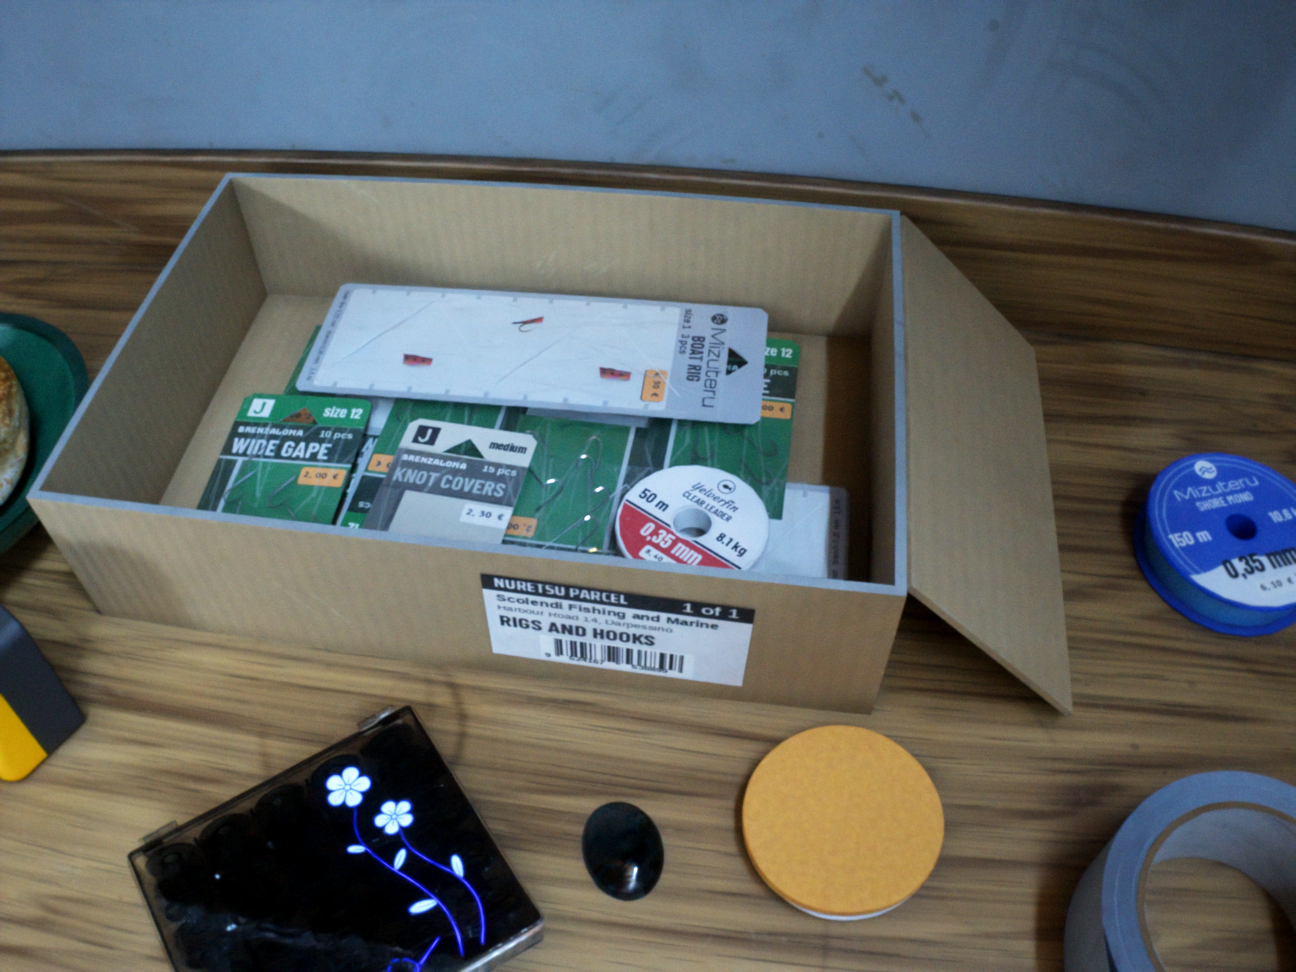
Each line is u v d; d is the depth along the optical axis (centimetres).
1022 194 53.4
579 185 56.7
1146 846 36.2
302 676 47.1
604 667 45.2
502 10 50.4
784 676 43.7
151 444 51.7
